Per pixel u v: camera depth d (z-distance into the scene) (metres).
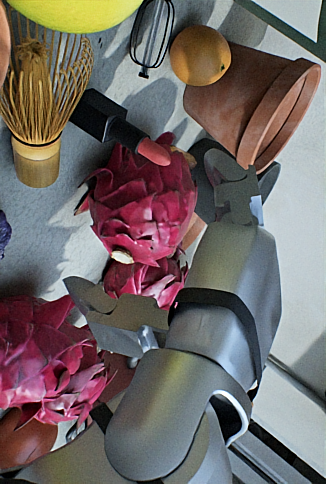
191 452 0.173
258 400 1.204
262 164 0.499
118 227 0.371
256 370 0.226
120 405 0.192
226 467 0.186
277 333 0.954
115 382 0.673
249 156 0.432
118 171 0.383
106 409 0.194
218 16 0.430
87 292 0.270
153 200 0.367
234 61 0.432
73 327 0.401
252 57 0.431
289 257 0.787
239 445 2.094
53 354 0.368
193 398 0.185
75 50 0.300
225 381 0.194
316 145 0.616
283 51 0.564
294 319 0.886
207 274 0.222
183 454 0.171
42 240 0.407
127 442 0.174
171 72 0.419
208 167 0.306
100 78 0.339
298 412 1.104
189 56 0.369
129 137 0.314
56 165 0.302
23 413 0.387
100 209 0.377
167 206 0.371
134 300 0.256
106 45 0.322
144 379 0.195
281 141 0.513
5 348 0.346
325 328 0.842
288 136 0.511
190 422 0.178
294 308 0.865
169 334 0.218
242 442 2.069
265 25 0.534
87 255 0.505
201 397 0.186
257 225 0.244
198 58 0.368
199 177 0.550
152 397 0.186
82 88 0.255
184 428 0.176
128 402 0.189
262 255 0.230
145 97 0.408
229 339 0.207
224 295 0.208
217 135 0.461
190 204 0.392
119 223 0.368
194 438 0.177
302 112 0.500
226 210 0.268
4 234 0.323
